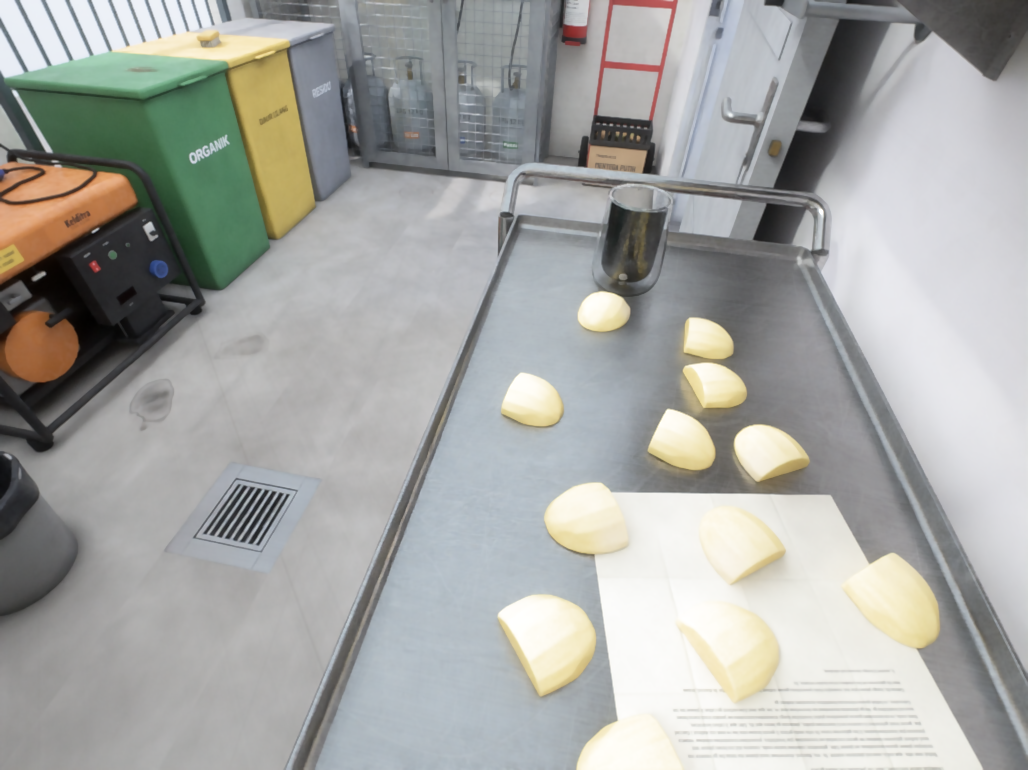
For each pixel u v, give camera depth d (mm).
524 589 357
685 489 425
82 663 1109
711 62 2320
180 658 1124
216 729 1030
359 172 3234
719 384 493
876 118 711
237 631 1171
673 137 2785
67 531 1277
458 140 3045
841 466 448
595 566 371
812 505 417
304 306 2131
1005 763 290
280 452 1559
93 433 1588
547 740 292
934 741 297
